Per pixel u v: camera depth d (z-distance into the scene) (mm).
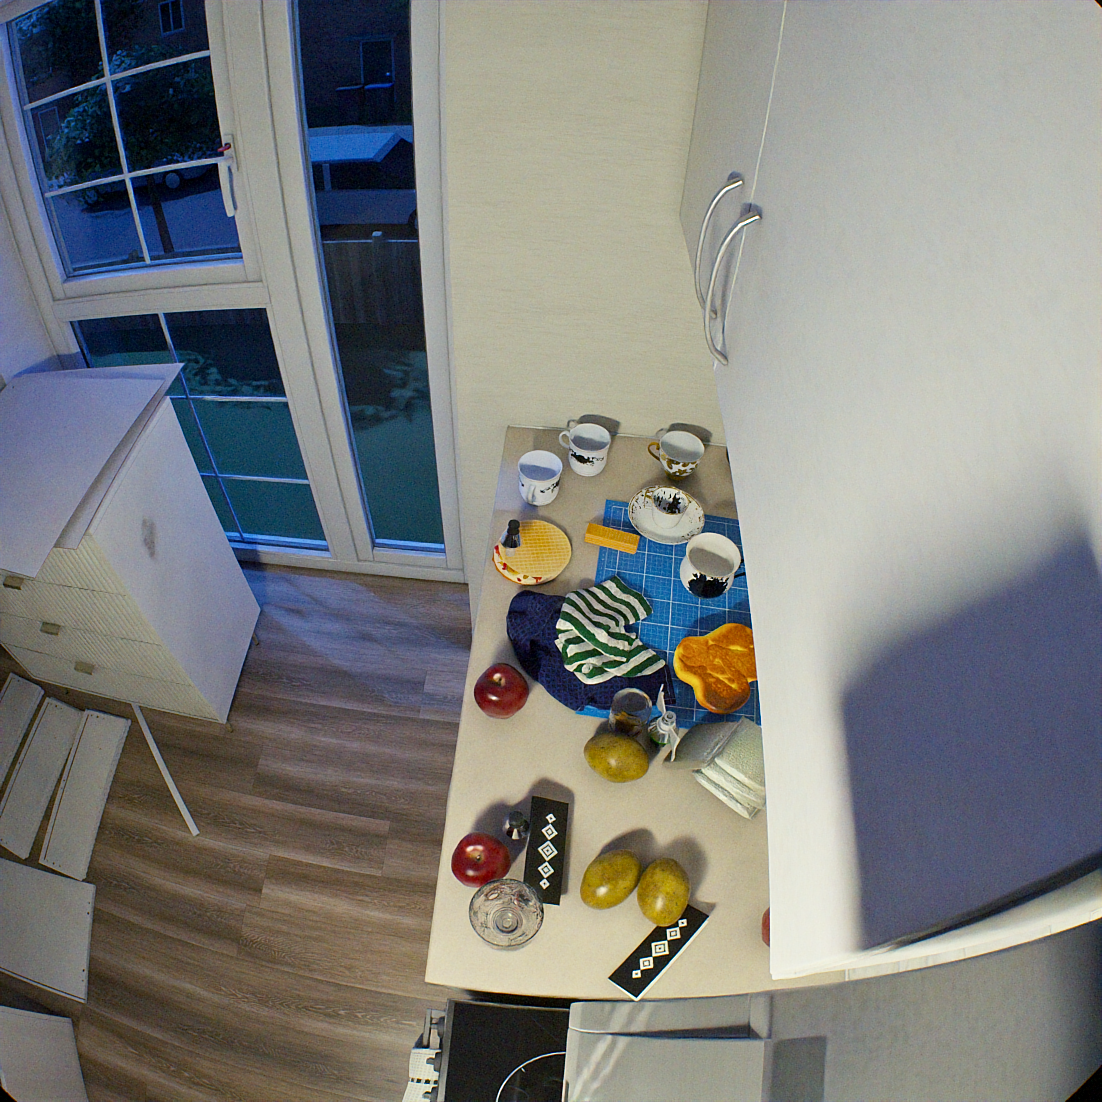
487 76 882
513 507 1297
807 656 403
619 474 1365
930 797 233
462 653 2125
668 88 875
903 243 286
